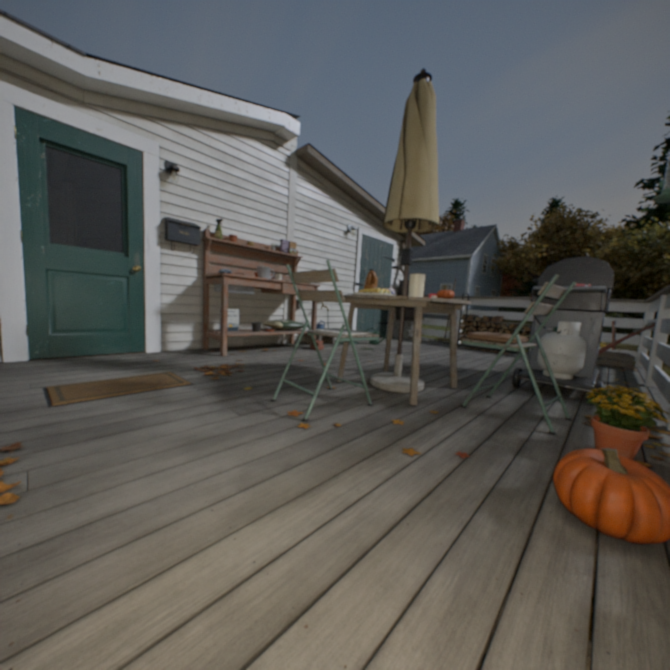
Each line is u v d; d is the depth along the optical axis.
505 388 2.528
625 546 0.828
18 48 2.138
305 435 1.401
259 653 0.532
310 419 1.596
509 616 0.617
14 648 0.511
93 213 2.717
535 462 1.276
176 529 0.793
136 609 0.587
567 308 2.524
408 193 2.079
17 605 0.581
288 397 1.942
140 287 3.014
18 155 2.316
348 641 0.553
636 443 1.289
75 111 2.506
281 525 0.830
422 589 0.665
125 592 0.621
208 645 0.533
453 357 2.377
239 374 2.457
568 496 0.914
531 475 1.170
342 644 0.548
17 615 0.563
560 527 0.888
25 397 1.666
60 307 2.601
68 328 2.657
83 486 0.943
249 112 3.377
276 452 1.227
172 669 0.496
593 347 2.420
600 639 0.583
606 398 1.407
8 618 0.557
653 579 0.727
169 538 0.762
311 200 4.495
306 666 0.512
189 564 0.692
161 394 1.852
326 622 0.584
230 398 1.854
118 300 2.899
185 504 0.889
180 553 0.720
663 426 1.821
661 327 2.809
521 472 1.187
